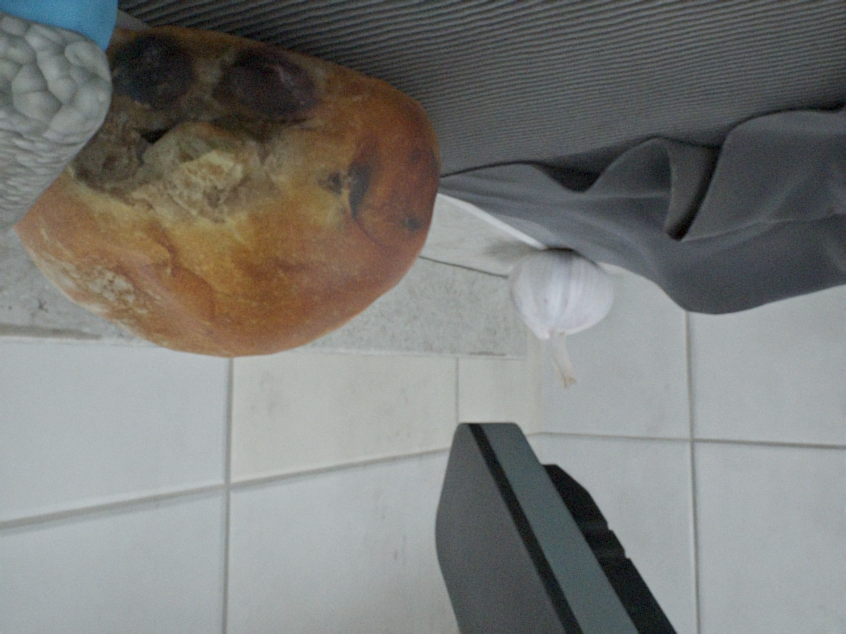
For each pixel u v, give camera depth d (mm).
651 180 213
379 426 411
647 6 131
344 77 140
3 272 226
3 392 239
